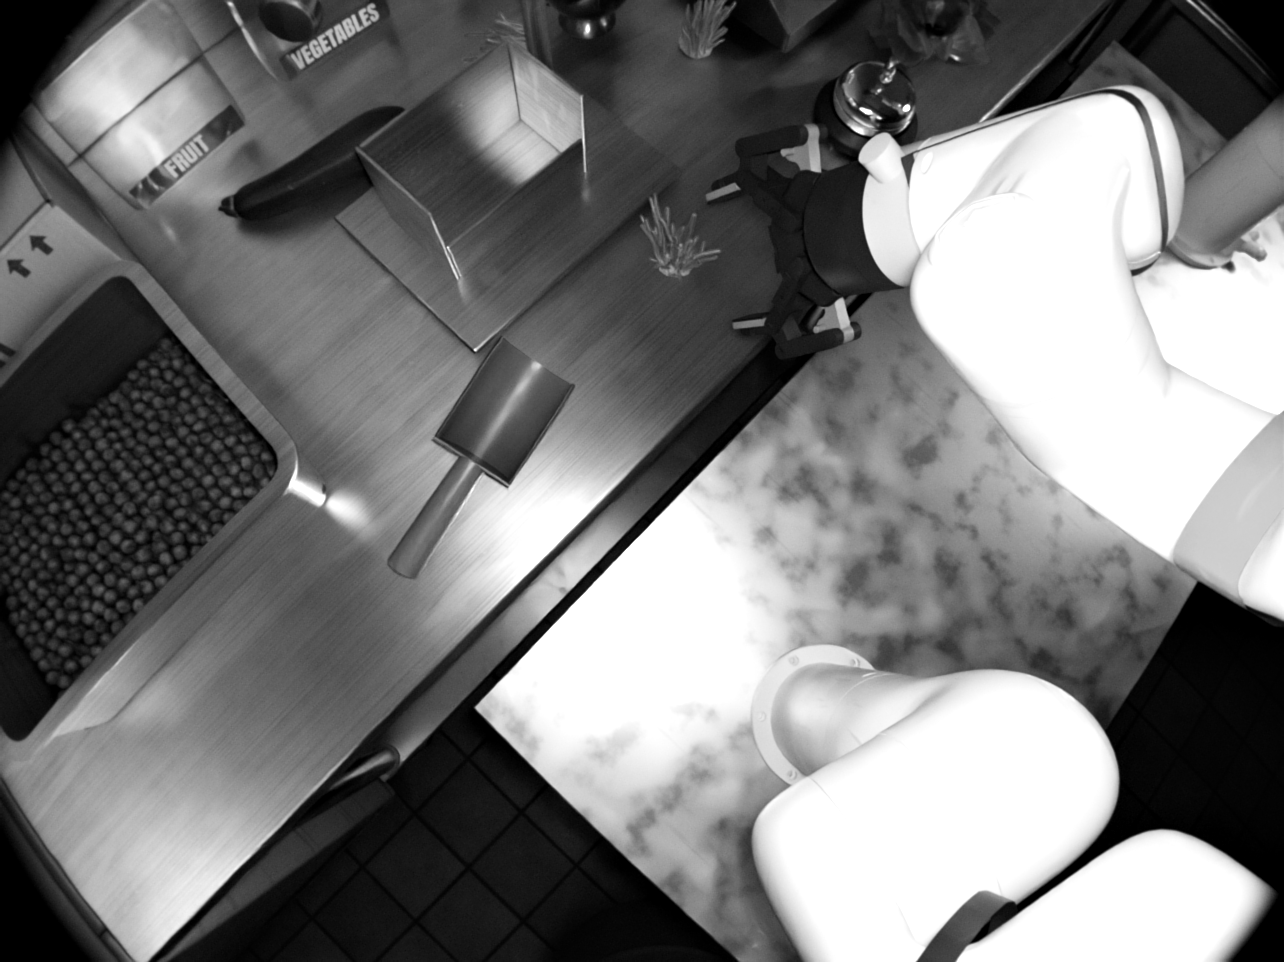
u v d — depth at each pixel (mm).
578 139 557
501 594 526
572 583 1181
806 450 607
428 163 558
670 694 551
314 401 551
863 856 246
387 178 482
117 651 402
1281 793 1410
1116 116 221
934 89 673
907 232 308
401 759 1096
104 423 518
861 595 581
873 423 618
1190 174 665
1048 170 222
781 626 570
